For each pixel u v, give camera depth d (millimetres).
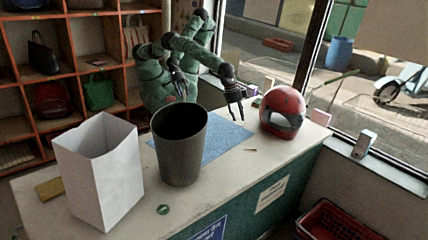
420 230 1393
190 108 1118
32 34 1980
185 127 1158
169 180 1073
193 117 1129
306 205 1934
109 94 2511
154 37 2562
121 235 889
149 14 2506
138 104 2663
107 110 2517
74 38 2337
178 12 2361
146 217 958
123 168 851
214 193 1083
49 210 949
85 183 786
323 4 1527
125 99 2548
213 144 1360
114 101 2599
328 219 1712
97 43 2485
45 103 2184
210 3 2144
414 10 1248
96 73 2397
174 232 929
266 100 1467
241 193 1207
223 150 1324
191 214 986
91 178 757
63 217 929
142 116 2982
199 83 2467
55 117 2286
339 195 1700
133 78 2909
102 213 836
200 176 1161
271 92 1467
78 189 833
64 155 765
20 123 2225
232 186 1125
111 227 908
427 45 1251
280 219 1826
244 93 1227
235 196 1181
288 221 2028
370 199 1549
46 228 888
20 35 2076
